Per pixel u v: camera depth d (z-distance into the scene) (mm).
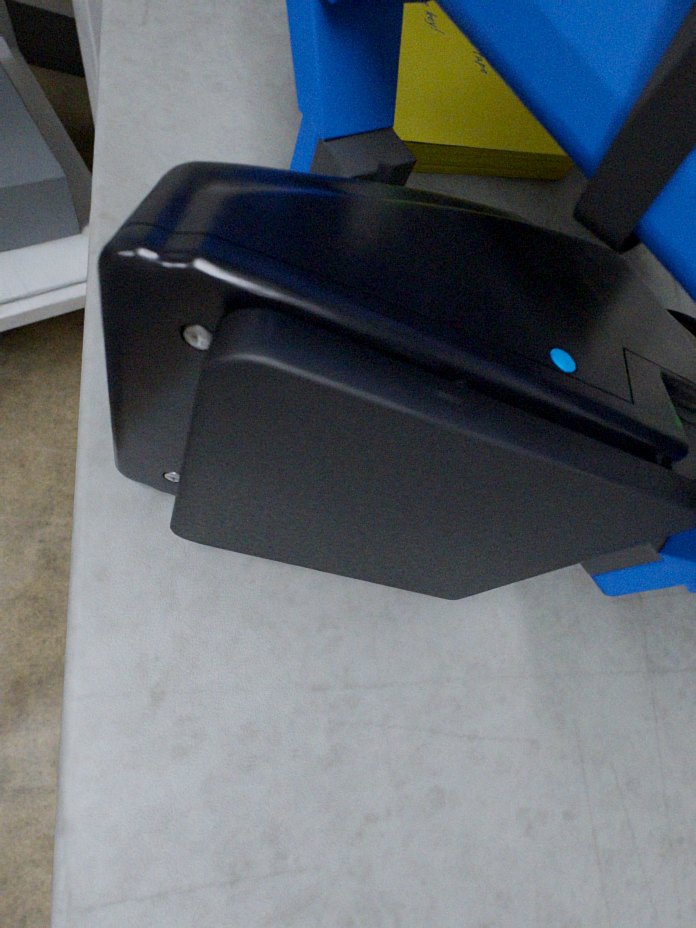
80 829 86
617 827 122
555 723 123
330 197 63
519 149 160
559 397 60
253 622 105
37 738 687
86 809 87
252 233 53
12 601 717
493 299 66
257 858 94
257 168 64
